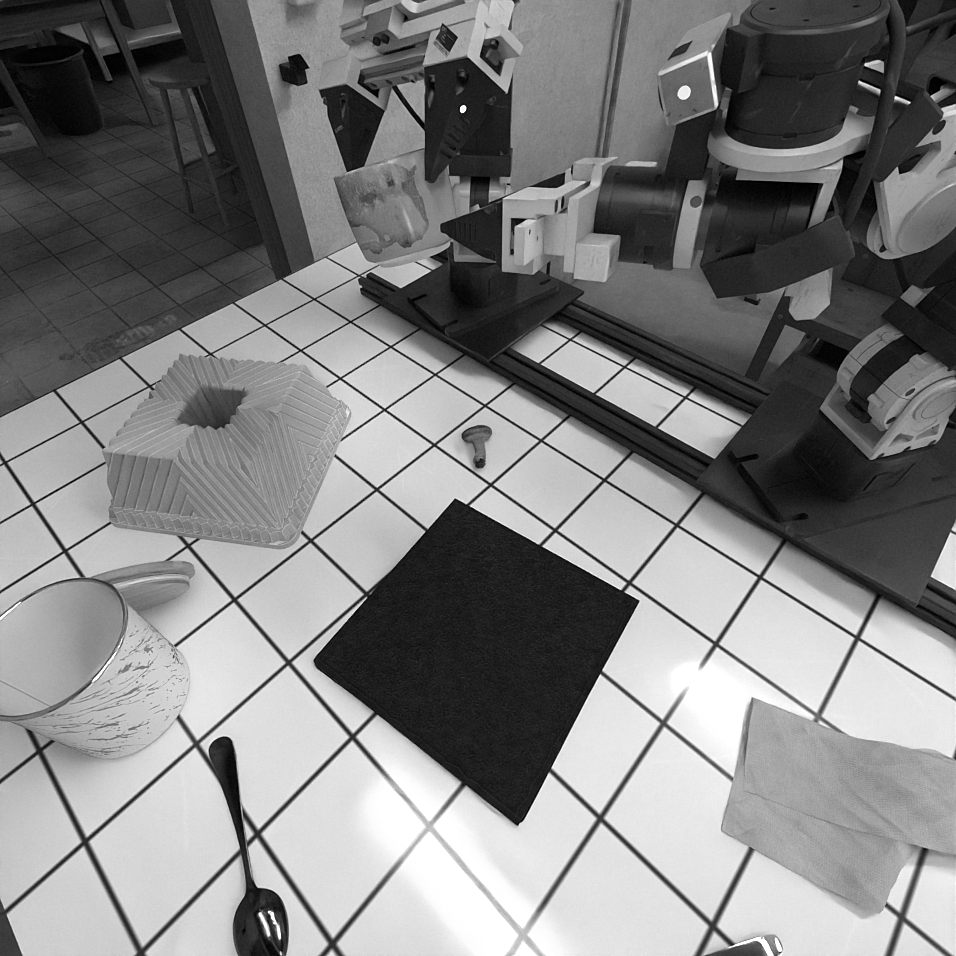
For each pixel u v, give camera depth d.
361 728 0.491
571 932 0.399
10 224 2.922
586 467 0.680
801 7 0.255
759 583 0.574
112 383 0.802
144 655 0.443
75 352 2.197
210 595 0.579
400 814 0.448
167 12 4.752
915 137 0.274
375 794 0.458
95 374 0.816
